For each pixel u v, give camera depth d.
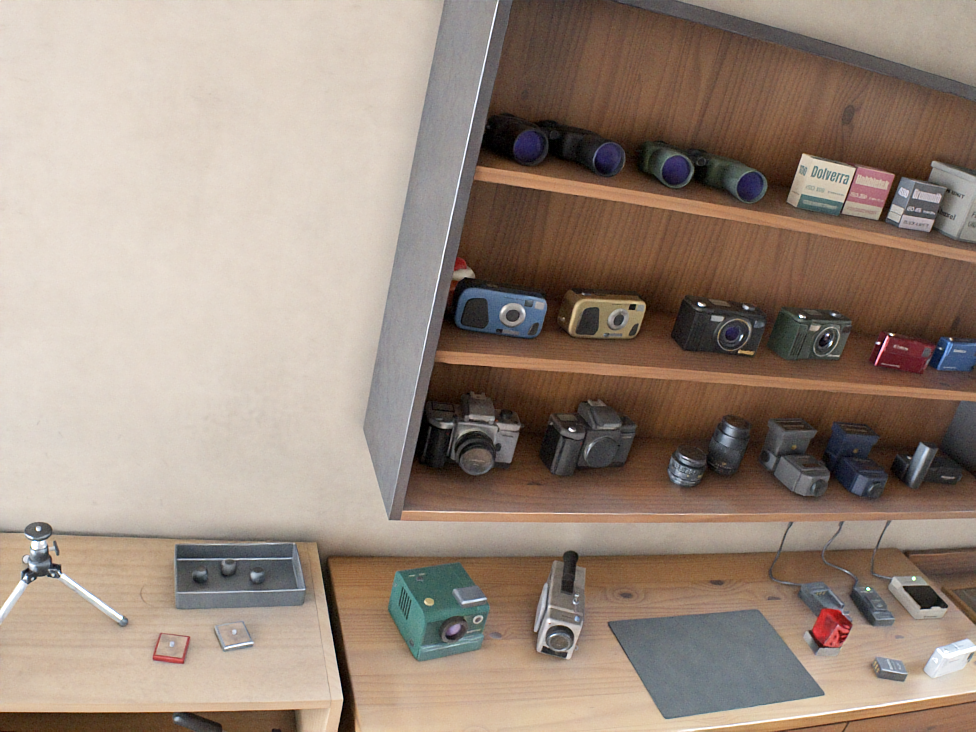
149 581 1.312
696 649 1.497
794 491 1.500
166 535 1.428
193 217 1.201
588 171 1.146
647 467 1.481
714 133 1.340
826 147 1.405
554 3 1.184
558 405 1.501
